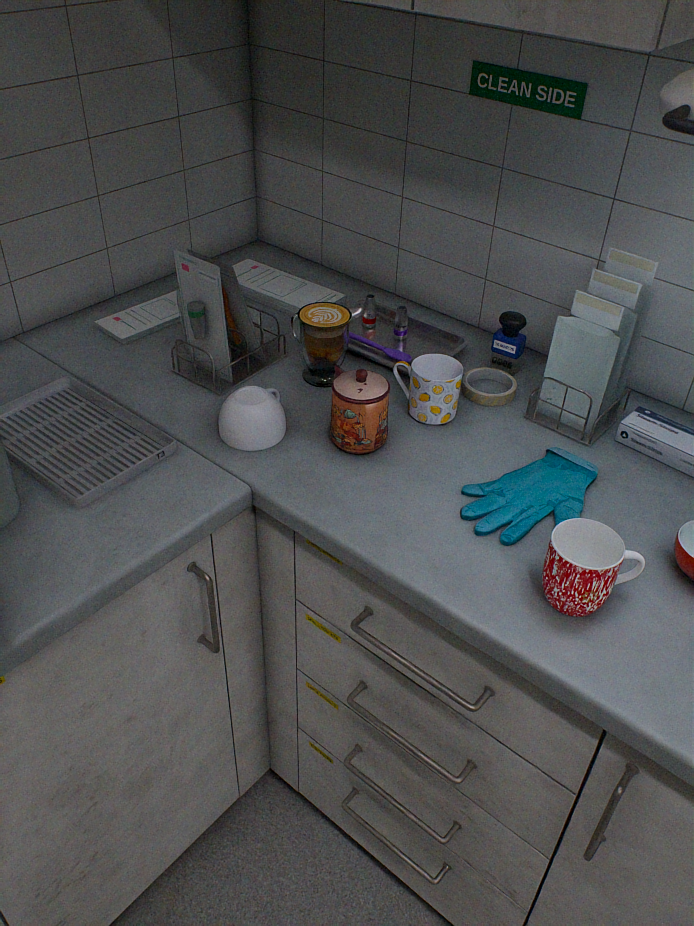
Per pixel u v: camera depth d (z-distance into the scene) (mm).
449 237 1430
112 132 1379
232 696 1368
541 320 1384
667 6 775
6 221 1299
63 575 957
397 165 1432
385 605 1064
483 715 1033
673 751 801
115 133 1385
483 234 1380
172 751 1290
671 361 1260
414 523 1051
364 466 1144
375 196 1498
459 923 1376
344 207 1562
